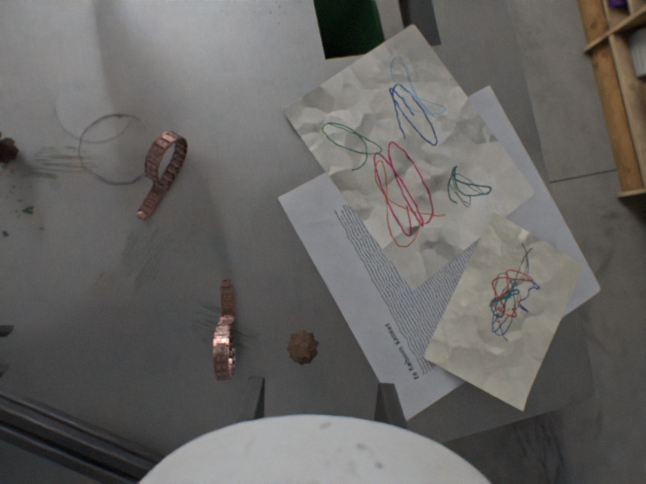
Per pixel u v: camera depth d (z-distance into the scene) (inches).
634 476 55.33
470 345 16.37
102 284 14.63
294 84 16.17
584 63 58.88
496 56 17.52
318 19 30.98
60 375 14.23
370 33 29.16
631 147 55.33
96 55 15.18
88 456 13.27
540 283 17.00
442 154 16.77
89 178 14.83
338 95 16.36
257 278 15.42
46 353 14.22
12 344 14.09
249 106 15.85
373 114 16.50
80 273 14.56
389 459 1.98
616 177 58.27
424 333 16.16
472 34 17.43
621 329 56.65
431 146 16.73
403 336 16.03
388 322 15.97
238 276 15.33
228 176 15.54
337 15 31.06
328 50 35.86
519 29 57.78
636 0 50.80
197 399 14.81
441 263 16.43
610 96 57.03
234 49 15.93
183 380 14.79
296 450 1.97
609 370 55.94
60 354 14.28
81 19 15.19
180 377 14.78
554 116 57.57
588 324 55.99
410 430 15.83
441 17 17.29
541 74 57.76
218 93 15.72
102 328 14.53
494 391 16.27
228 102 15.75
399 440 2.17
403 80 16.80
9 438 12.81
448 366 16.07
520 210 17.12
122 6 15.44
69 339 14.35
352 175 16.16
